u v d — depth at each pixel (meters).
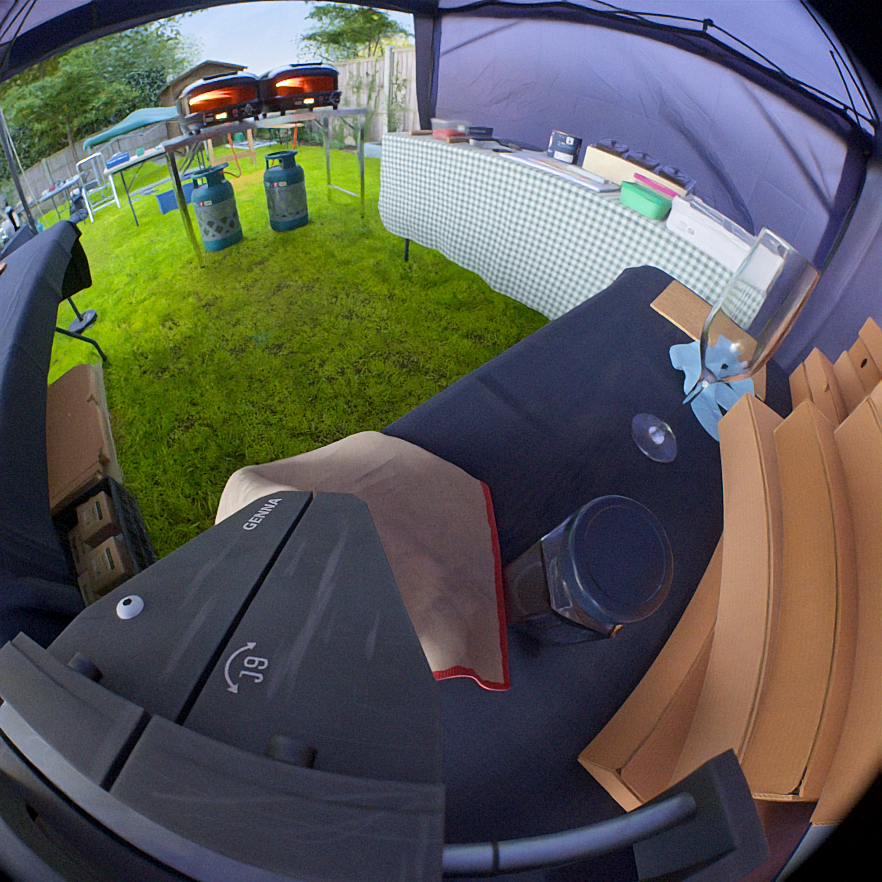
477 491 0.238
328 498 0.091
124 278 1.893
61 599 0.222
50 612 0.208
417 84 1.908
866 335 0.181
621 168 1.050
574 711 0.152
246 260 1.909
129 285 1.804
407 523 0.223
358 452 0.255
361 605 0.055
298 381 1.306
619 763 0.101
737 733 0.068
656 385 0.323
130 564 0.737
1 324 0.396
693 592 0.191
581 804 0.112
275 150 4.518
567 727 0.146
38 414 0.368
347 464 0.246
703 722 0.096
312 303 1.622
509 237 1.246
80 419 1.022
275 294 1.673
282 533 0.075
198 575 0.060
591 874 0.071
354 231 2.140
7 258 0.730
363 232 2.138
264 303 1.622
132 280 1.859
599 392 0.310
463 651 0.145
